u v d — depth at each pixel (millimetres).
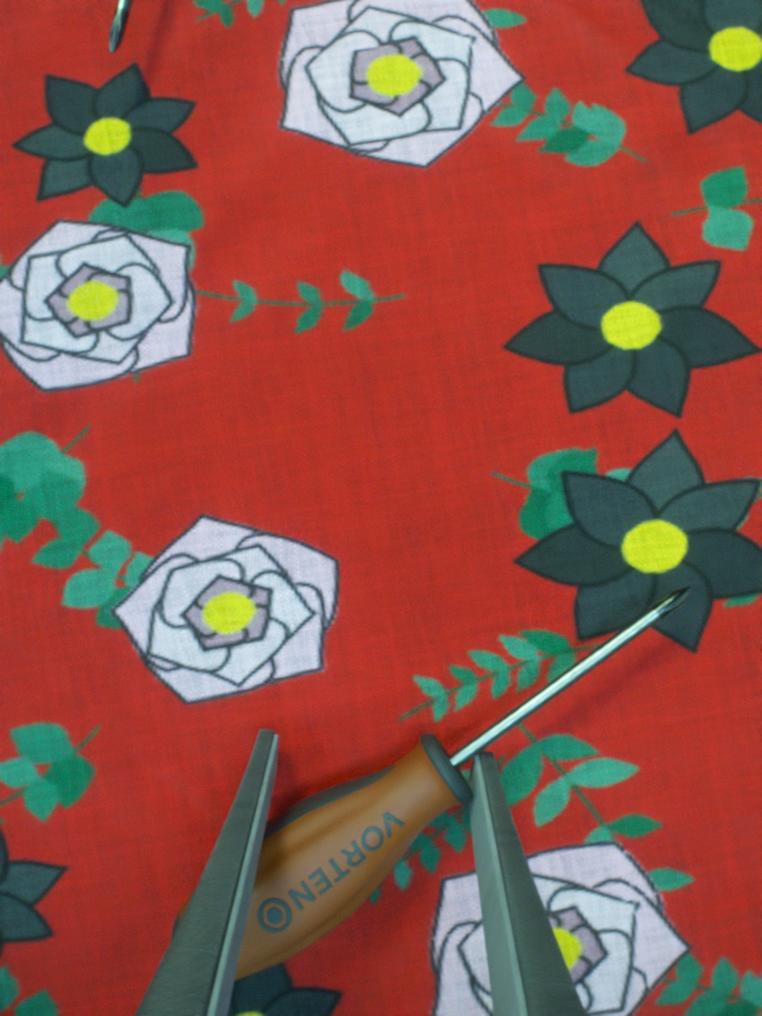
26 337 174
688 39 185
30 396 173
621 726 173
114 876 167
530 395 177
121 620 171
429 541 174
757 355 180
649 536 176
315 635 172
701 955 170
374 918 168
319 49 181
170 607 171
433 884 169
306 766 170
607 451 177
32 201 177
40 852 166
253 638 171
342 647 172
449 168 180
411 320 178
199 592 172
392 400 176
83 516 172
